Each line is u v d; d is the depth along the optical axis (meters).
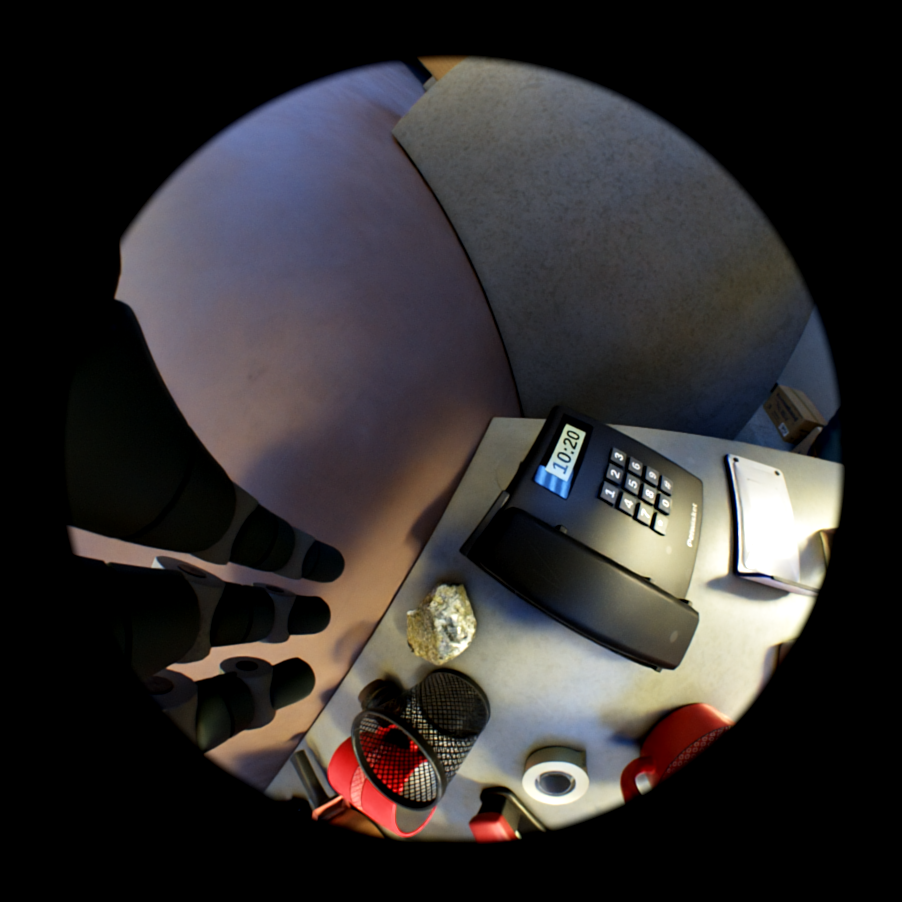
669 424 0.210
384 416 0.152
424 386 0.185
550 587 0.064
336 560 0.071
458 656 0.102
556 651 0.074
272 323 0.063
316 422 0.105
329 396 0.110
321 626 0.050
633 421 0.275
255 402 0.068
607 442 0.124
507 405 0.384
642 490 0.091
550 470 0.129
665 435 0.125
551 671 0.063
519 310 0.248
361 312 0.112
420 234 0.125
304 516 0.102
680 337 0.104
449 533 0.207
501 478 0.222
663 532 0.067
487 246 0.169
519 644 0.092
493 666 0.085
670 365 0.145
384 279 0.117
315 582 0.104
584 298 0.170
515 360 0.346
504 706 0.051
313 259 0.065
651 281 0.084
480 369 0.273
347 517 0.132
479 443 0.298
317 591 0.104
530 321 0.256
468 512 0.215
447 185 0.088
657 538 0.070
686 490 0.072
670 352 0.132
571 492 0.115
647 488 0.089
